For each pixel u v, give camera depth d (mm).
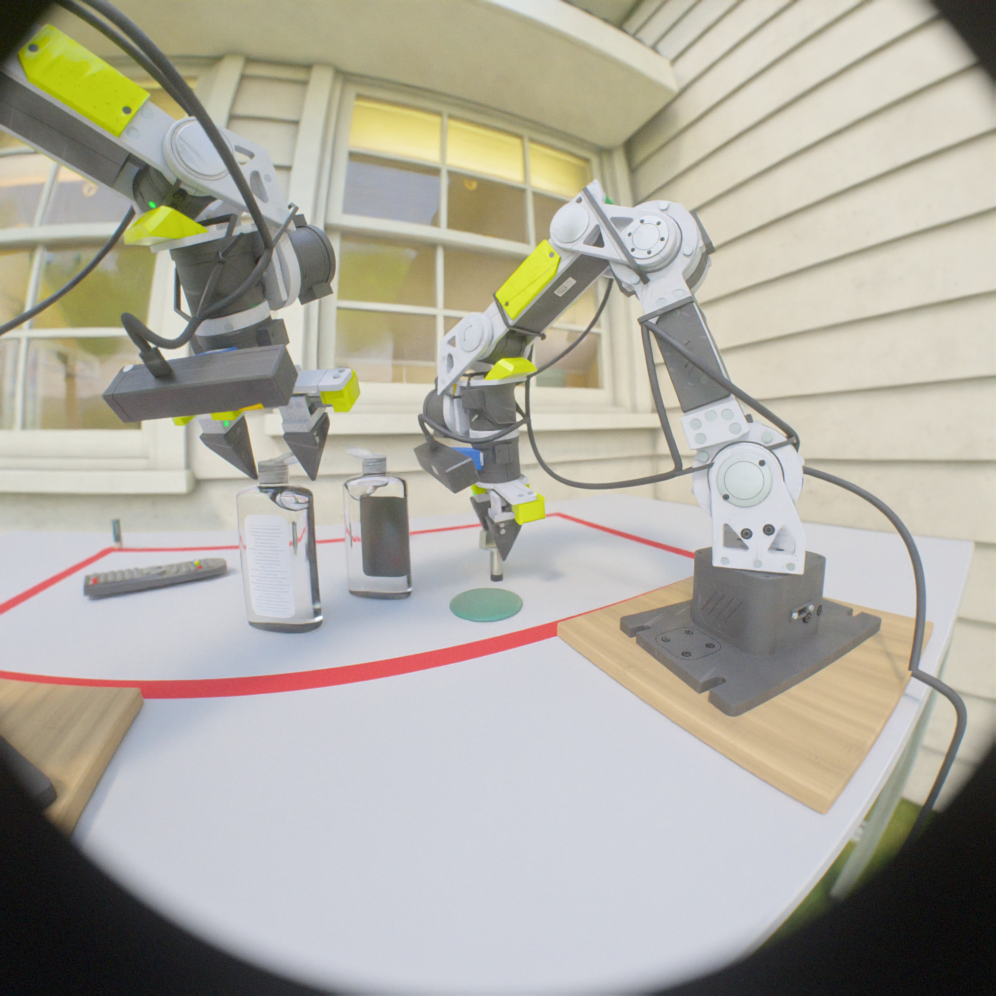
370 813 130
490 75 1017
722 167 1024
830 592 308
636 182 1389
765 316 949
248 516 300
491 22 822
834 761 113
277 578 297
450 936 74
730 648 220
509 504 398
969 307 487
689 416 256
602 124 1229
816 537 482
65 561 378
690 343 261
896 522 186
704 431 249
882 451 668
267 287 257
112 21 82
